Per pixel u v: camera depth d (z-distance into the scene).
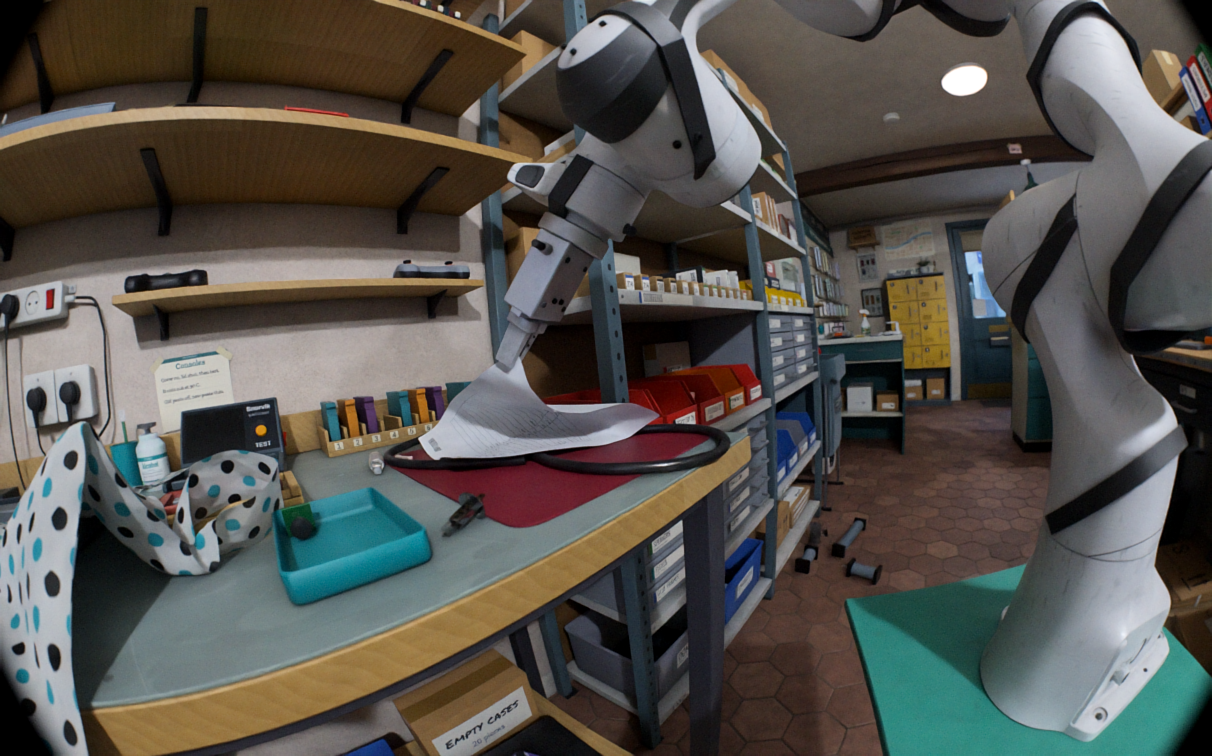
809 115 1.962
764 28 1.235
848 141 2.251
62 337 0.206
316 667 0.113
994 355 3.355
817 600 1.227
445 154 0.551
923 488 1.889
